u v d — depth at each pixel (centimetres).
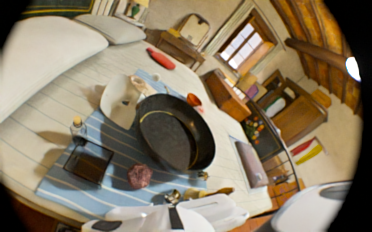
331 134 146.7
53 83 27.6
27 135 15.8
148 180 25.7
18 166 11.4
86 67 41.8
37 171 14.1
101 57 52.7
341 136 122.4
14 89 11.9
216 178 46.1
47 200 12.8
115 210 13.4
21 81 13.5
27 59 14.6
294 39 168.0
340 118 132.2
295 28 145.7
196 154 46.3
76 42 30.1
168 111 53.3
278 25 173.5
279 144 79.4
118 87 36.0
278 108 297.7
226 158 60.9
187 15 188.8
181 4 173.1
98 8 69.2
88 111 31.4
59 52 23.5
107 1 72.6
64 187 16.3
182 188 33.7
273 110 305.8
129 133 35.8
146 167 26.3
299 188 50.3
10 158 10.7
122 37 64.7
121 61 61.8
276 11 152.6
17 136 13.8
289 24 149.2
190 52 206.3
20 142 13.9
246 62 265.3
